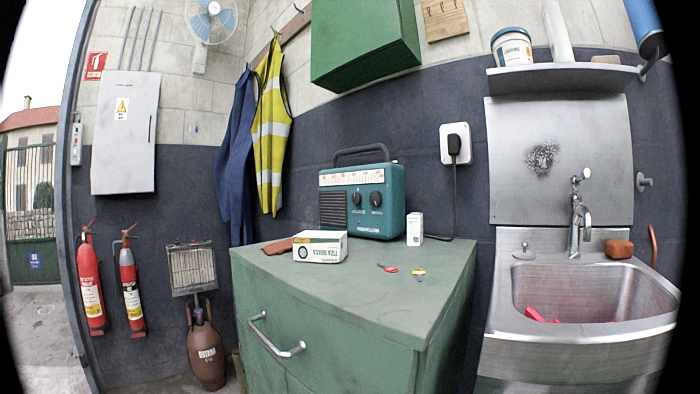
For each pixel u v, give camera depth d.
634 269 0.114
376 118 0.718
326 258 0.415
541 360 0.135
